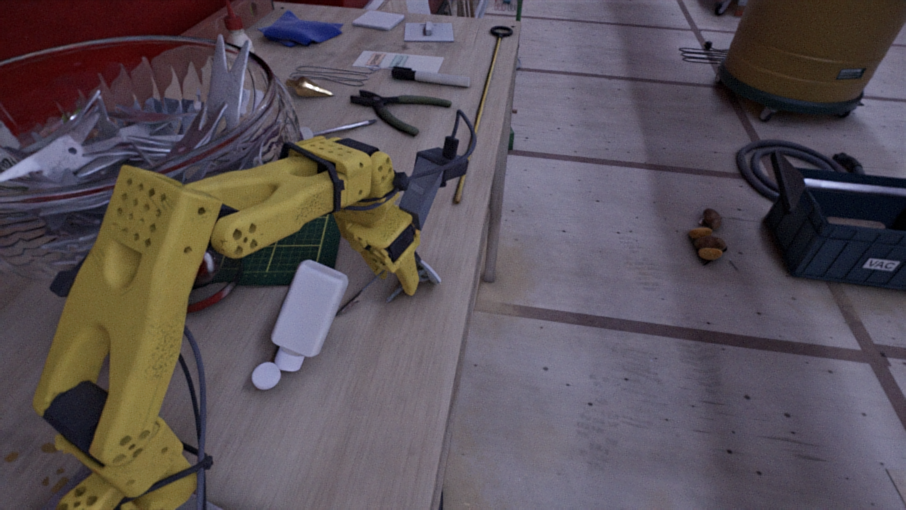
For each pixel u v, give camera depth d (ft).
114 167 1.424
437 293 1.670
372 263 1.605
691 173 6.969
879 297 5.320
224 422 1.314
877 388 4.491
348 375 1.429
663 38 10.817
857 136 7.874
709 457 3.979
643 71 9.498
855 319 5.080
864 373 4.606
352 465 1.241
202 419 1.045
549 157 7.172
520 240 5.835
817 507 3.720
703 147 7.498
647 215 6.248
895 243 5.002
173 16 2.936
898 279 5.298
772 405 4.336
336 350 1.491
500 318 4.966
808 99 7.636
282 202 0.943
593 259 5.632
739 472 3.897
